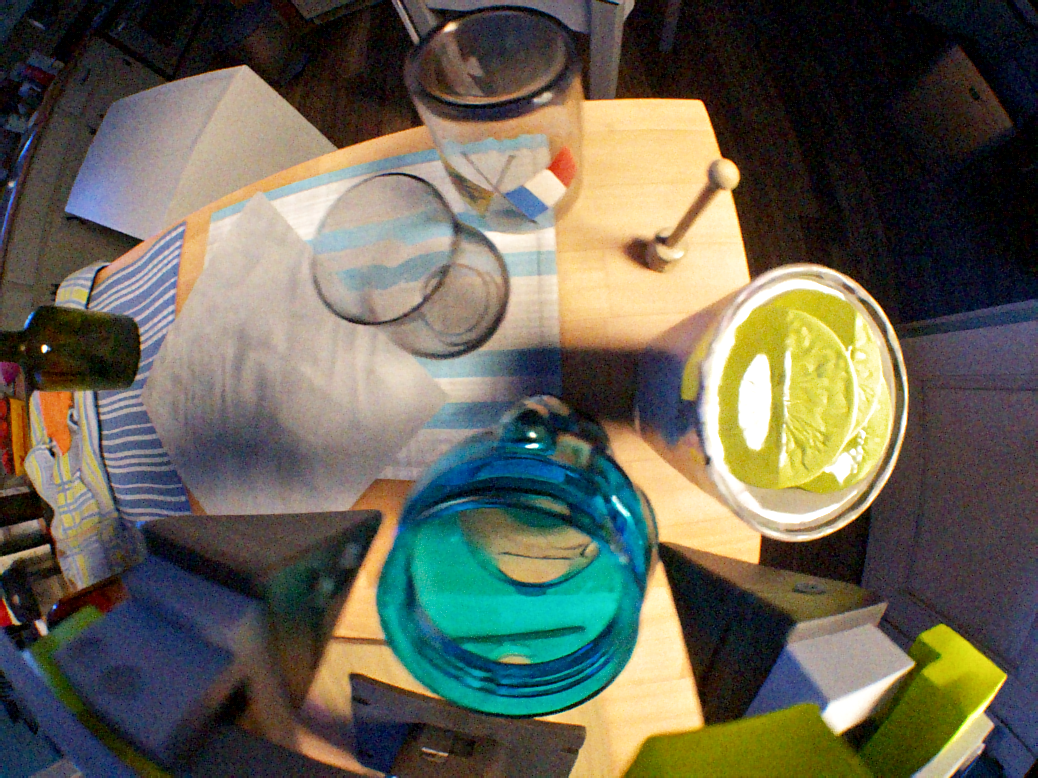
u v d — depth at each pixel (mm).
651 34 1050
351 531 79
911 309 913
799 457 80
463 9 478
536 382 230
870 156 918
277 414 257
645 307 223
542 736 215
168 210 462
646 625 223
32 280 701
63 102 590
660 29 1043
